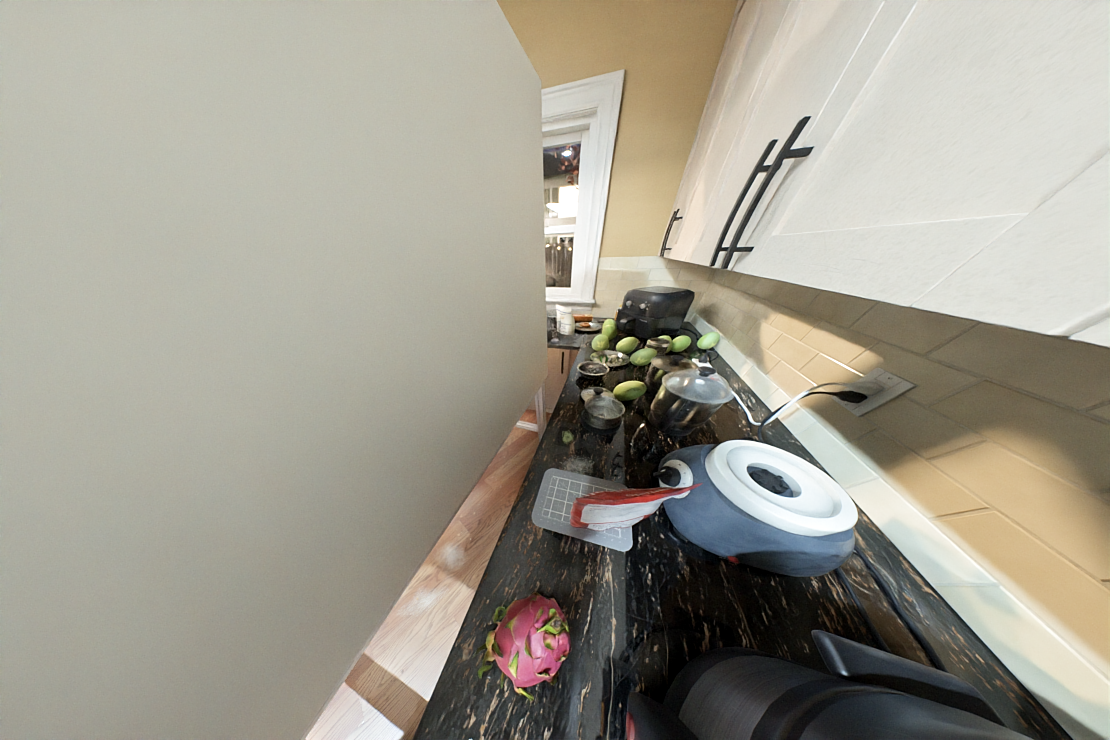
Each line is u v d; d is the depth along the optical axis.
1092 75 0.105
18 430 0.102
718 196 0.520
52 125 0.095
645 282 1.317
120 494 0.128
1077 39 0.110
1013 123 0.124
